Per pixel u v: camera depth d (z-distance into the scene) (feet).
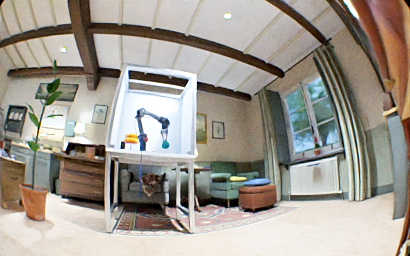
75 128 7.772
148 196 6.873
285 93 10.801
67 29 4.819
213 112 13.034
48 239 1.555
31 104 6.904
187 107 6.523
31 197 2.062
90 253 1.912
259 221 5.160
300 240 2.747
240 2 5.494
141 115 4.663
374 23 0.319
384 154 3.414
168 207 8.747
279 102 10.753
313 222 3.711
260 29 7.005
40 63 6.640
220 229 4.652
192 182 4.768
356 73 4.904
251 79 11.709
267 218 5.408
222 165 11.304
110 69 9.543
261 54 8.942
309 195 7.214
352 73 5.146
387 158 3.217
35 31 3.757
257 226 4.631
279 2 4.711
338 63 5.475
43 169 5.649
